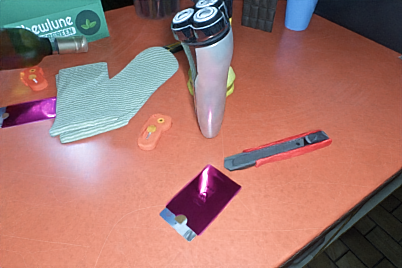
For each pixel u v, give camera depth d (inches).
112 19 24.05
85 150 13.73
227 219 11.20
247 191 12.10
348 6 21.85
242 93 16.87
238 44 21.02
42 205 11.63
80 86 17.08
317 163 13.16
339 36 21.89
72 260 10.09
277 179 12.53
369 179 12.53
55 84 17.52
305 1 20.34
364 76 18.11
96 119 14.34
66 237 10.68
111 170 12.88
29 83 16.85
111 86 16.93
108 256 10.19
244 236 10.71
